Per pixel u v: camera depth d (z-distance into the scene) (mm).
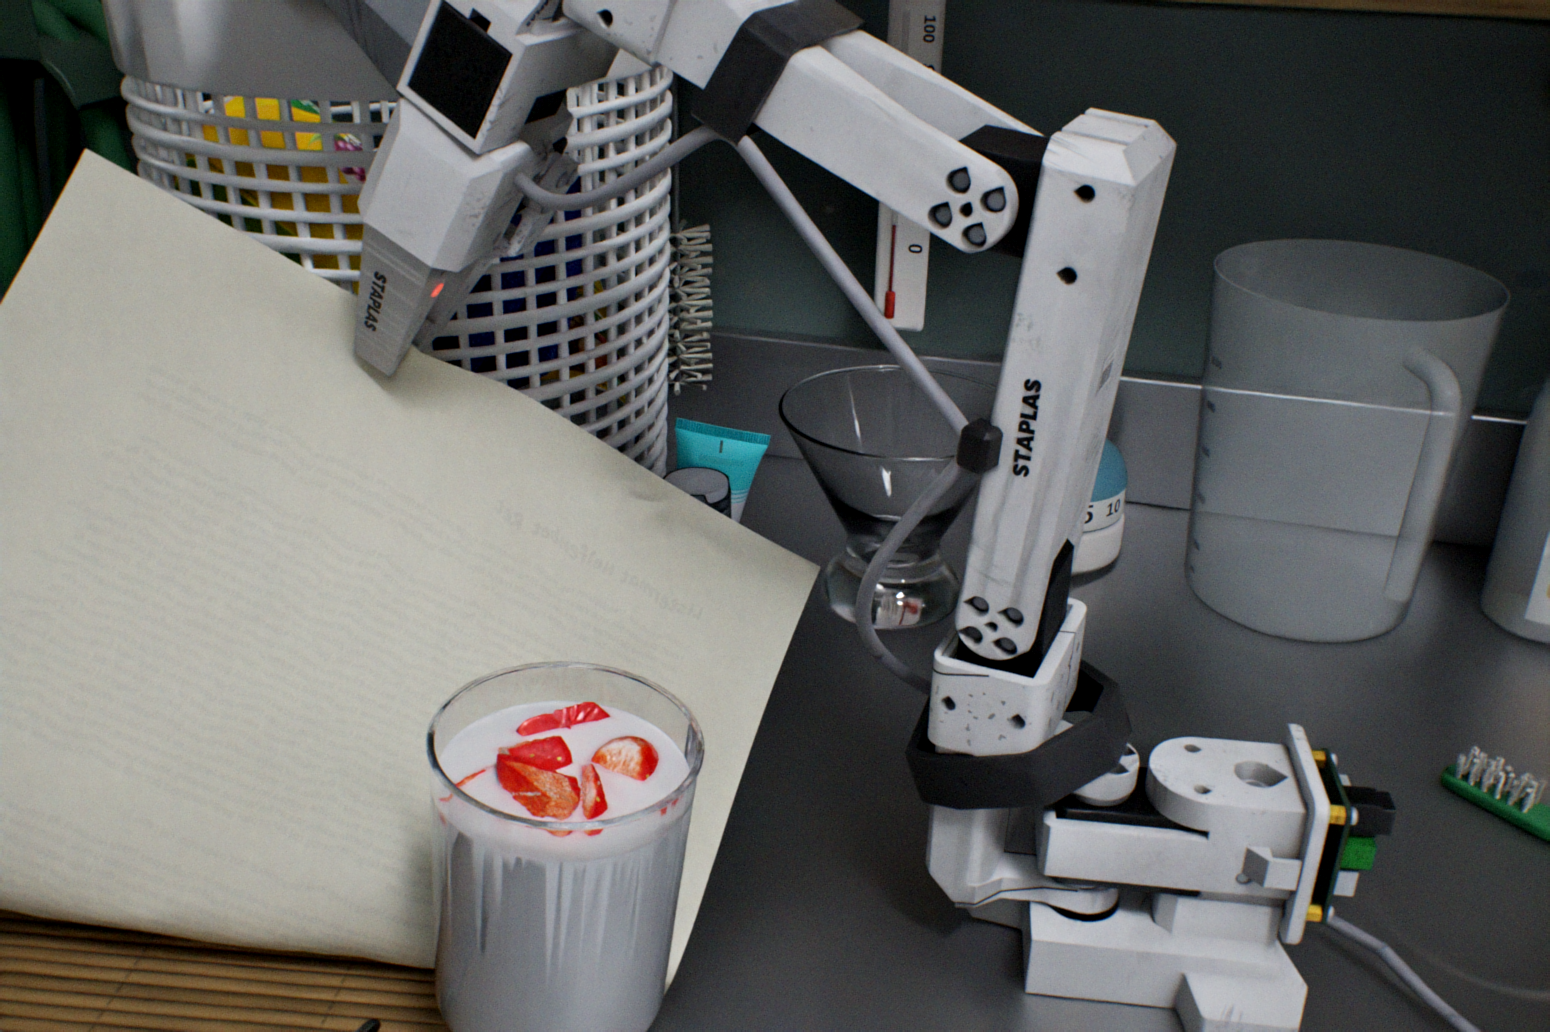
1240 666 616
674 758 371
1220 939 435
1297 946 464
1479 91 646
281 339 466
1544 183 655
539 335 557
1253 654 625
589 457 507
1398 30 645
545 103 419
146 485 459
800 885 487
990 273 744
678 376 779
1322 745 564
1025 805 412
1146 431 740
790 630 522
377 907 424
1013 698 401
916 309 720
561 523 502
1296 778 422
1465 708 589
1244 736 569
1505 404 701
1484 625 650
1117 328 373
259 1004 431
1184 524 738
